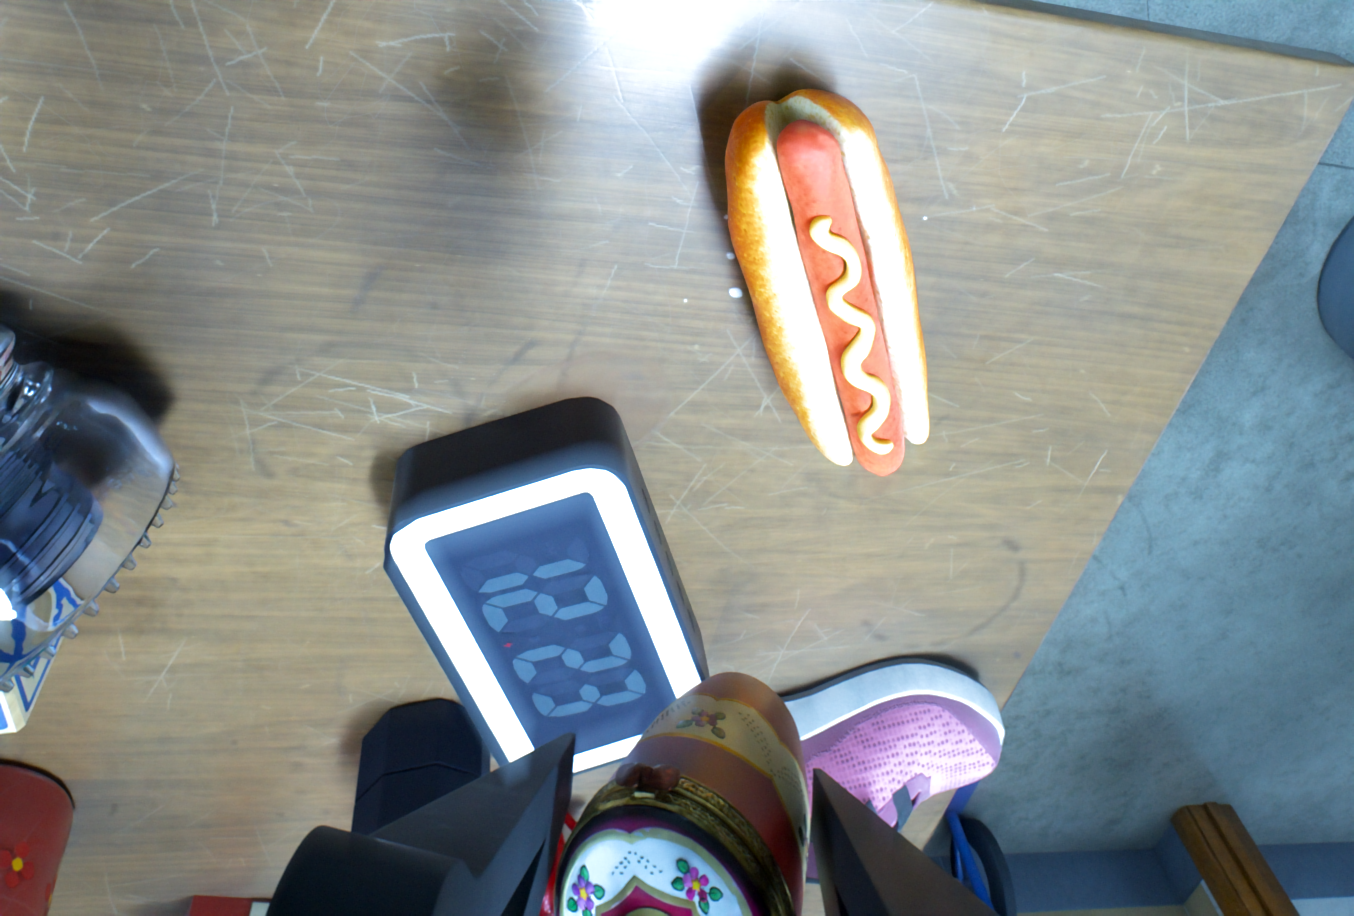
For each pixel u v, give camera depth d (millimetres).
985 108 320
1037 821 1999
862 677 432
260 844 434
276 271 311
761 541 394
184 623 371
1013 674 456
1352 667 1913
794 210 276
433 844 124
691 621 389
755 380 357
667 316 339
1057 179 336
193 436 334
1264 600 1778
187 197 296
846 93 311
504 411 348
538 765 152
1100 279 359
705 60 299
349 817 435
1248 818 2112
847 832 139
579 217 317
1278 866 2135
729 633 416
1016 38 310
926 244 341
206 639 376
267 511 353
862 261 283
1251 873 1938
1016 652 449
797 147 262
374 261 314
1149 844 2102
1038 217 342
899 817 403
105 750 395
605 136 306
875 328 289
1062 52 315
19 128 280
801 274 283
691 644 365
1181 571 1708
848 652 432
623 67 297
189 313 313
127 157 288
